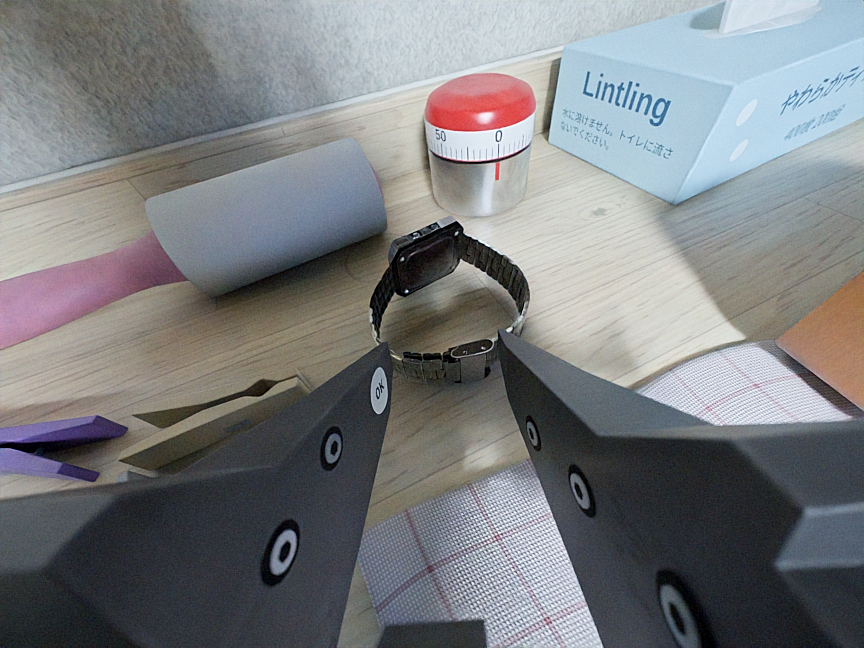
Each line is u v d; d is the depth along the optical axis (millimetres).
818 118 199
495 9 207
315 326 156
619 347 133
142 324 168
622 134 197
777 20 195
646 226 180
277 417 62
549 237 182
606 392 56
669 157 179
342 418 67
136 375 147
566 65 211
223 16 161
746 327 133
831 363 103
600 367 128
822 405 110
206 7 157
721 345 129
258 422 126
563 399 56
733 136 168
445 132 165
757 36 181
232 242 146
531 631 82
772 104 165
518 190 194
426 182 233
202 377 143
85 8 143
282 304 168
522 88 163
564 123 232
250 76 181
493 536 95
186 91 174
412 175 242
